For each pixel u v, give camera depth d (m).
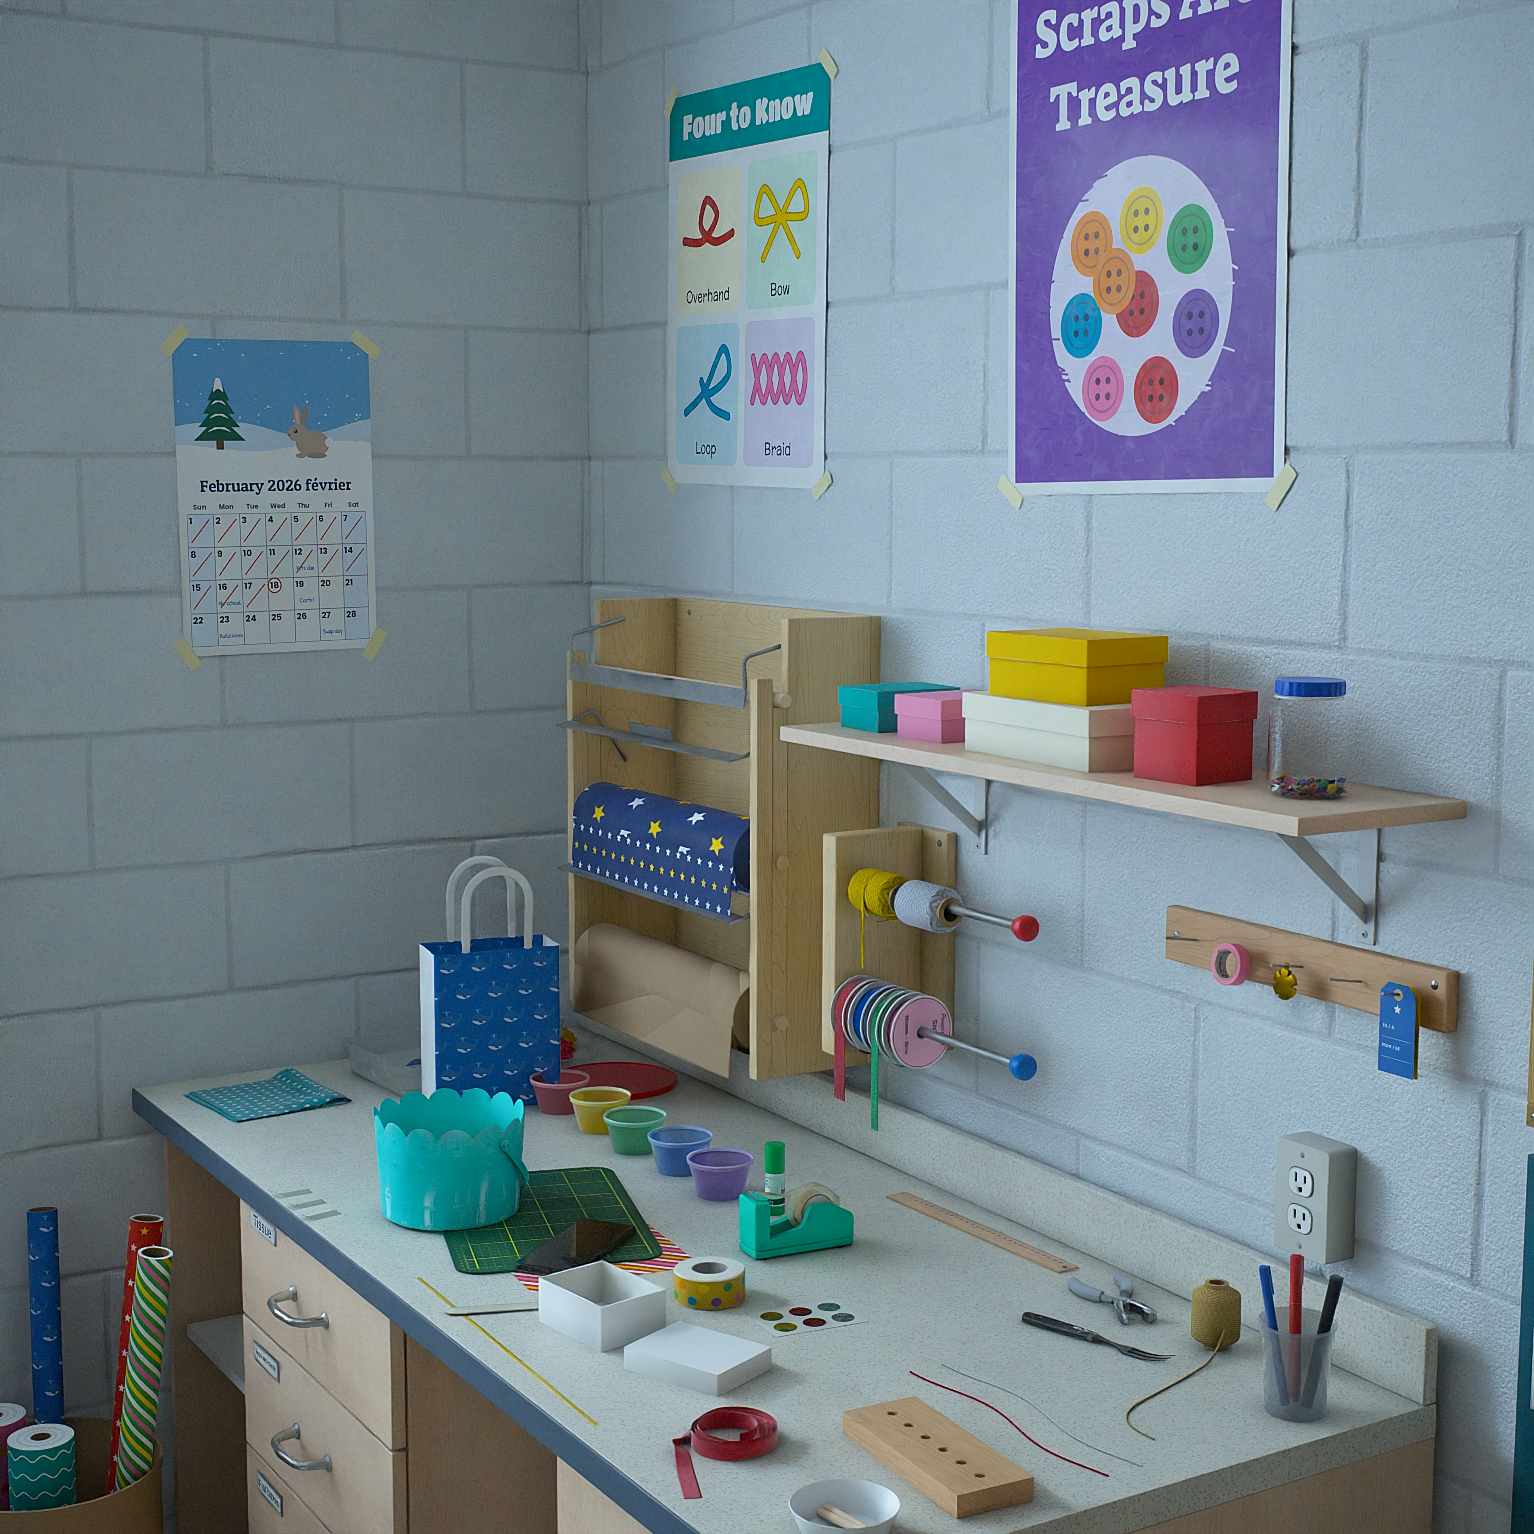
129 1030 3.348
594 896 3.381
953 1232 2.710
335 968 3.509
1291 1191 2.337
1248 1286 2.403
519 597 3.606
